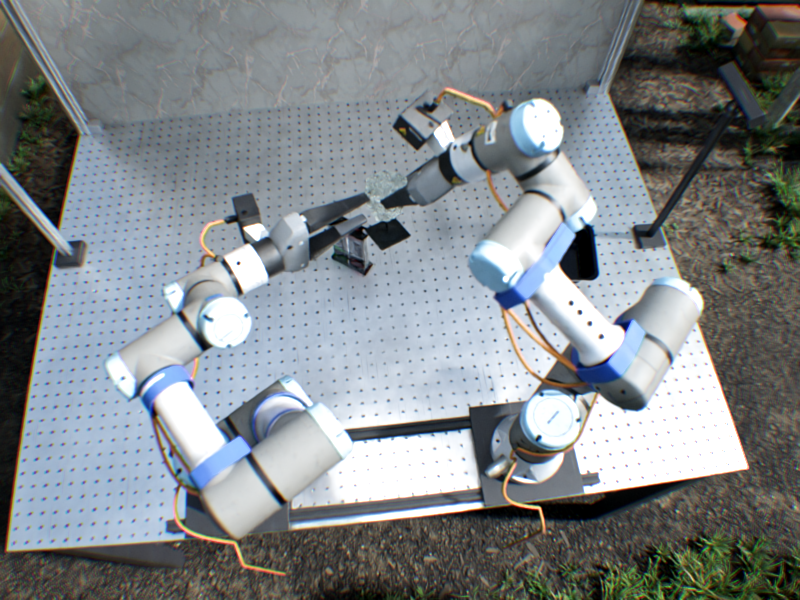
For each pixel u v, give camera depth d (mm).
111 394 1101
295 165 1369
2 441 1855
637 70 2735
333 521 1003
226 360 1139
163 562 1538
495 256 622
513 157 661
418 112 732
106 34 1200
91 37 1200
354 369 1135
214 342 711
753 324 2109
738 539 1734
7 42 2418
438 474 1044
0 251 2182
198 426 663
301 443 646
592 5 1285
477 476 1044
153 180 1344
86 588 1656
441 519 1779
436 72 1418
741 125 2587
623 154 1405
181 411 668
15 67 2484
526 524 1775
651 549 1742
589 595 1680
